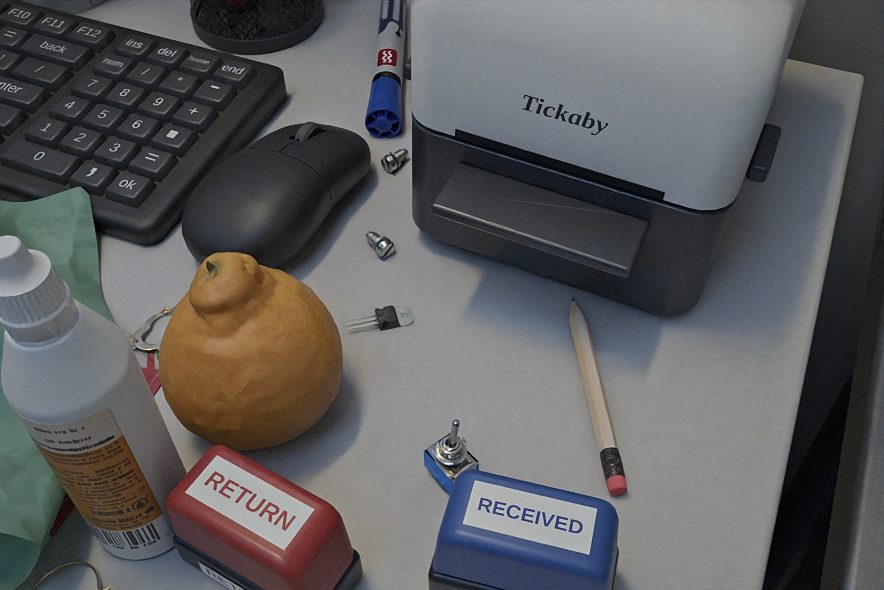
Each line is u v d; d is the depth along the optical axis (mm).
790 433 364
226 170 421
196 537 298
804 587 991
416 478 351
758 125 320
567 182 364
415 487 349
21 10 535
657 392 377
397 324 401
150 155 451
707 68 313
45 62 502
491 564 286
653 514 340
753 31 310
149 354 392
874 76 556
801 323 401
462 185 370
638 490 347
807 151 479
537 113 345
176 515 293
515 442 362
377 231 443
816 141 485
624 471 352
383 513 341
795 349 391
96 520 307
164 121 474
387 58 511
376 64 511
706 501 343
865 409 399
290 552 278
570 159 355
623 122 332
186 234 411
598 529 282
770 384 379
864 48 546
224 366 315
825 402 774
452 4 337
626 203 359
